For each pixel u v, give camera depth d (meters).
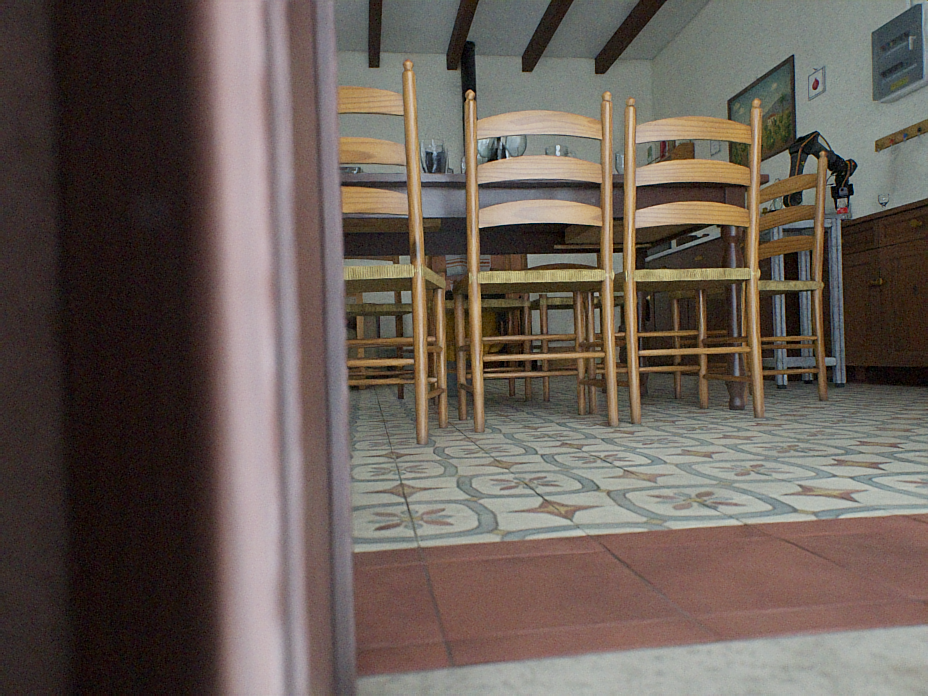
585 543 0.795
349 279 1.722
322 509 0.357
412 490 1.132
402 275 1.710
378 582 0.682
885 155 3.694
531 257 6.335
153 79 0.231
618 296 2.998
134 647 0.228
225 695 0.232
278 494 0.238
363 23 5.620
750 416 2.107
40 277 0.238
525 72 6.341
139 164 0.230
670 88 6.158
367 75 6.133
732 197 2.298
